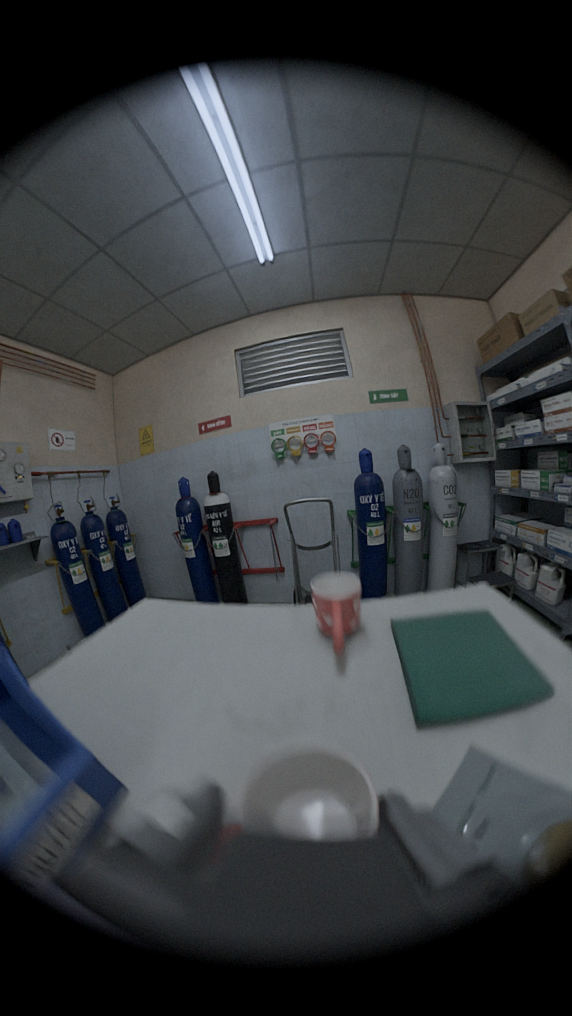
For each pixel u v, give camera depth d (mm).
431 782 77
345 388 1629
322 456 1761
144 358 1915
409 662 183
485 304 1164
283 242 892
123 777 93
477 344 1289
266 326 1645
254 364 1784
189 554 1843
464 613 227
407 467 1455
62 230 383
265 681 212
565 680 89
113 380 2035
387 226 711
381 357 1519
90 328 1208
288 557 1960
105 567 1674
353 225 743
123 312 1197
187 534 1817
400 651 206
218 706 180
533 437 917
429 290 1231
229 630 316
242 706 179
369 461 1504
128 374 1983
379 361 1529
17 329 803
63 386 1434
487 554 1586
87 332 1235
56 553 1291
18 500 1044
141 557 2316
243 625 326
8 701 120
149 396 1973
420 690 147
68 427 1546
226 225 719
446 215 518
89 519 1597
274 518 1884
